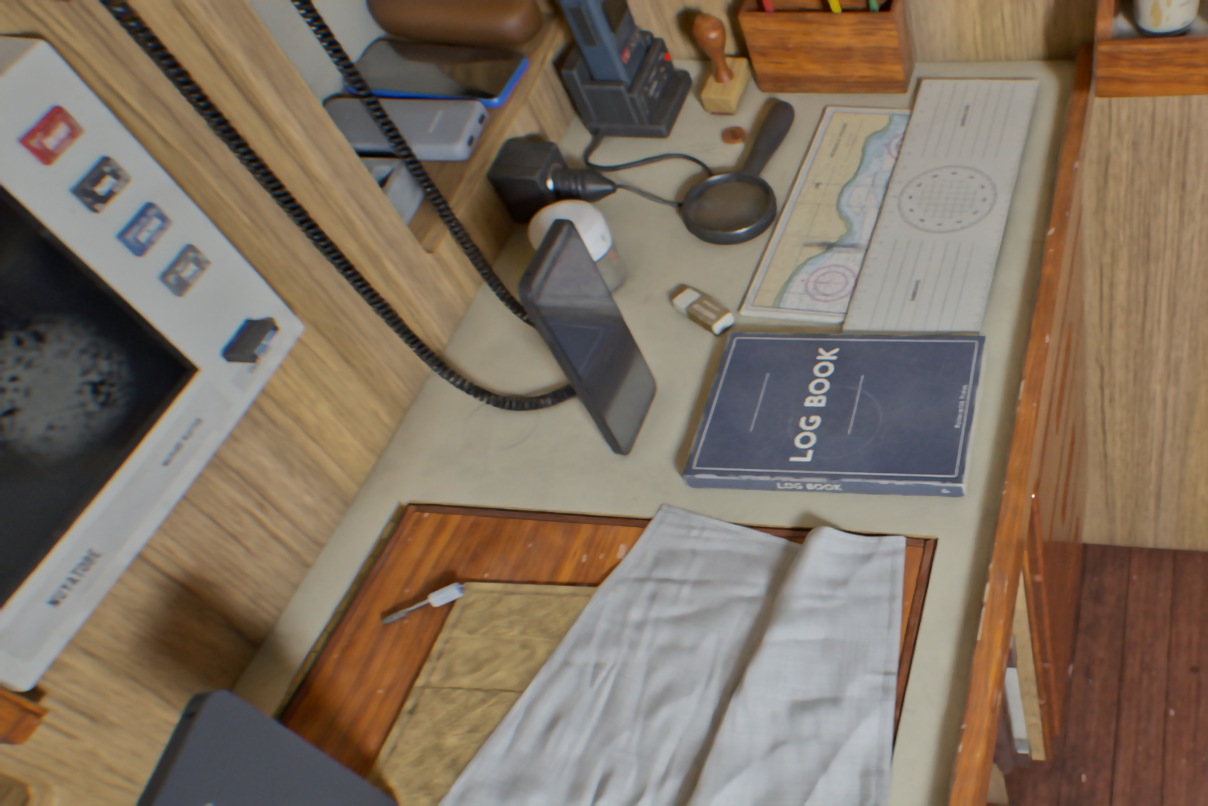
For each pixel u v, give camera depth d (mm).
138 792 716
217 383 711
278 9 1008
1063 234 917
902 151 1021
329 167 823
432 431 890
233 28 751
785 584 743
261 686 768
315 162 811
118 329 652
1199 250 1241
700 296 931
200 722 552
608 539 808
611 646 747
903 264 933
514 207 1011
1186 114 1111
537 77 1060
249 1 981
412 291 904
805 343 880
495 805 690
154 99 701
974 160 1001
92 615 679
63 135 621
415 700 743
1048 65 1080
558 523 822
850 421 826
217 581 752
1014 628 1106
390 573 812
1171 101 1102
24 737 628
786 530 793
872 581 756
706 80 1131
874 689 707
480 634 767
